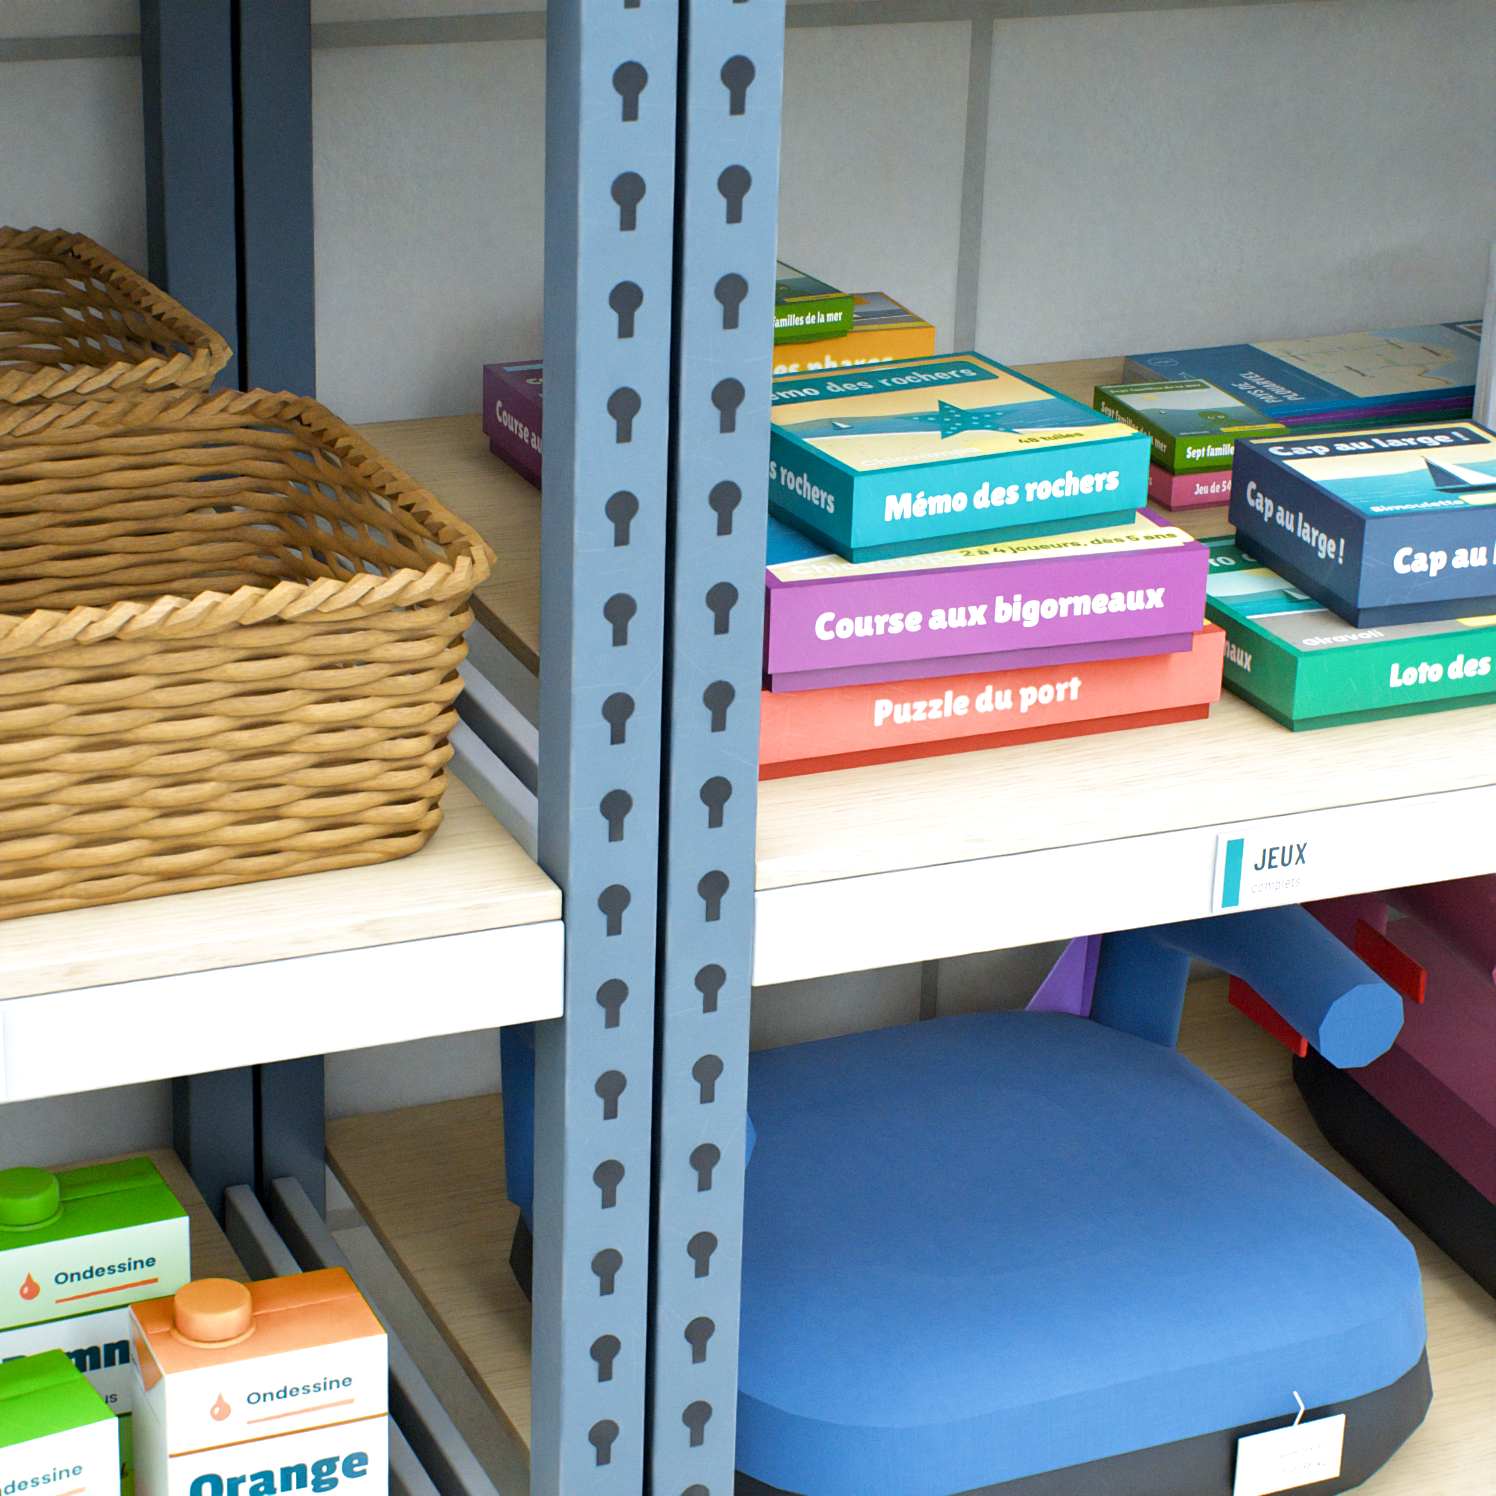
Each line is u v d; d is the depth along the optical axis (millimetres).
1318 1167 1849
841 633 1475
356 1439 1521
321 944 1358
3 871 1342
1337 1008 1783
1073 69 2055
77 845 1400
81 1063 1335
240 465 1564
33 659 1306
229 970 1346
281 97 1823
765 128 1309
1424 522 1572
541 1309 1478
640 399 1326
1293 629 1581
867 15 1995
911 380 1600
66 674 1312
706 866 1407
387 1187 2005
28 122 1836
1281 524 1632
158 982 1336
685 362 1329
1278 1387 1701
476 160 1935
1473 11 2144
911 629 1485
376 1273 2153
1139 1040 1950
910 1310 1687
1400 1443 1759
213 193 1826
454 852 1420
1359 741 1558
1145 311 2128
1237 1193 1800
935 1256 1739
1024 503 1514
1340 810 1521
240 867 1380
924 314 2072
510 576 1718
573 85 1282
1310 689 1557
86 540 1542
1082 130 2071
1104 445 1523
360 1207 1997
